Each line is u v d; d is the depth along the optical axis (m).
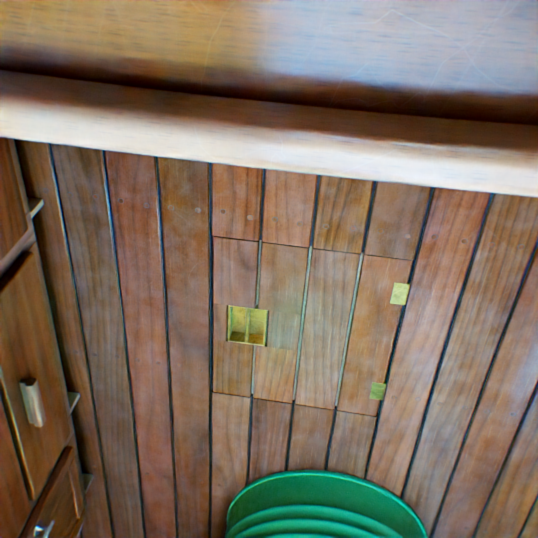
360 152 0.211
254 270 1.384
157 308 1.494
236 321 1.527
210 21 0.223
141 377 1.647
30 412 1.317
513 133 0.217
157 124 0.217
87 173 1.299
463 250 1.277
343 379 1.543
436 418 1.574
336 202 1.253
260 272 1.387
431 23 0.214
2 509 1.284
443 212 1.232
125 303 1.499
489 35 0.214
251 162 0.220
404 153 0.210
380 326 1.426
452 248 1.278
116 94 0.229
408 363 1.480
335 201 1.252
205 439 1.760
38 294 1.297
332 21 0.218
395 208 1.242
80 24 0.231
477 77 0.222
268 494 1.763
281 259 1.356
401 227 1.265
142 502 1.996
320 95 0.233
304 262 1.351
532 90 0.222
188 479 1.881
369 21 0.216
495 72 0.220
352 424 1.634
